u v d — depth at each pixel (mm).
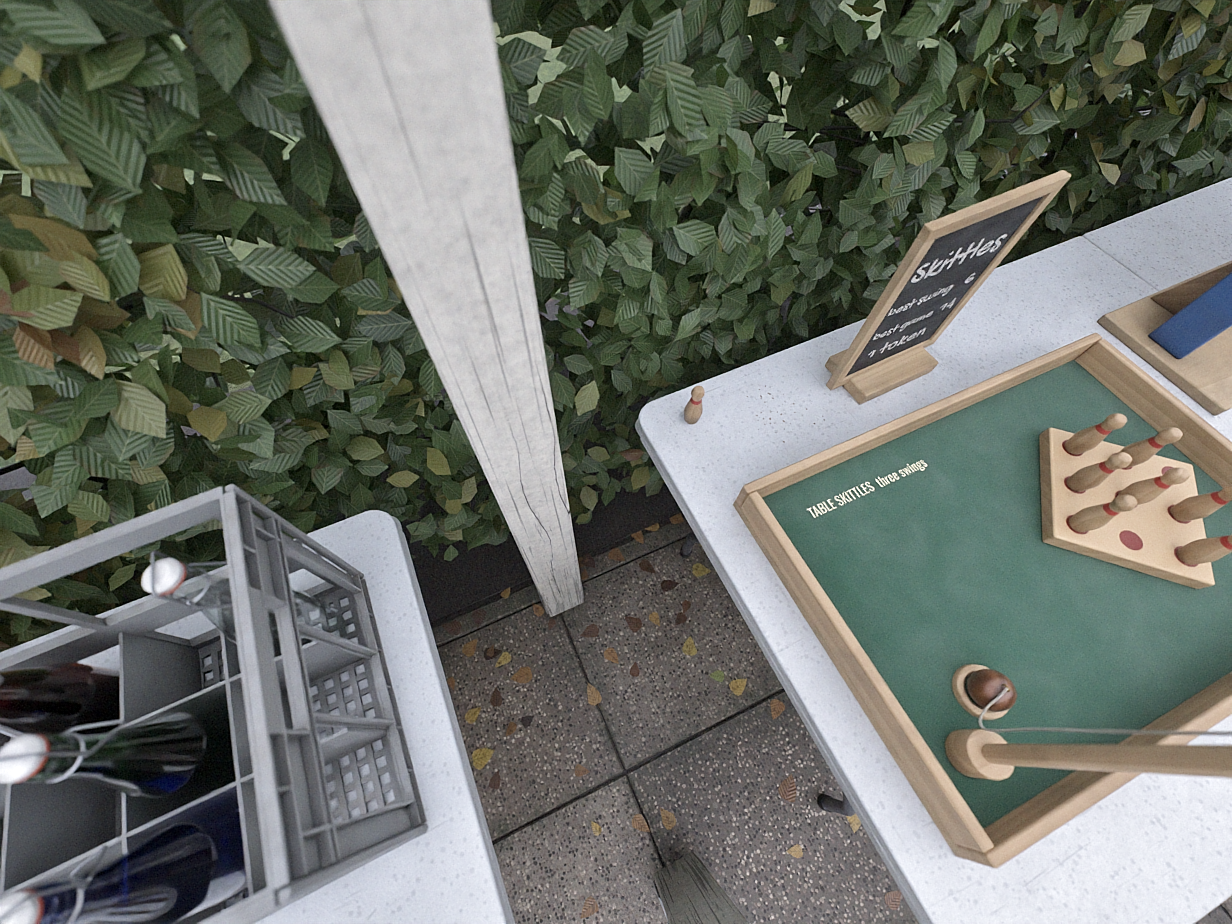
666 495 1519
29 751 340
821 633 605
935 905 500
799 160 729
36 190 390
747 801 1157
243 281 772
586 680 1287
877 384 770
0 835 525
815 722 579
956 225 549
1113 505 588
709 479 726
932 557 647
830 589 631
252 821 453
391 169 294
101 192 412
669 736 1222
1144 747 359
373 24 240
